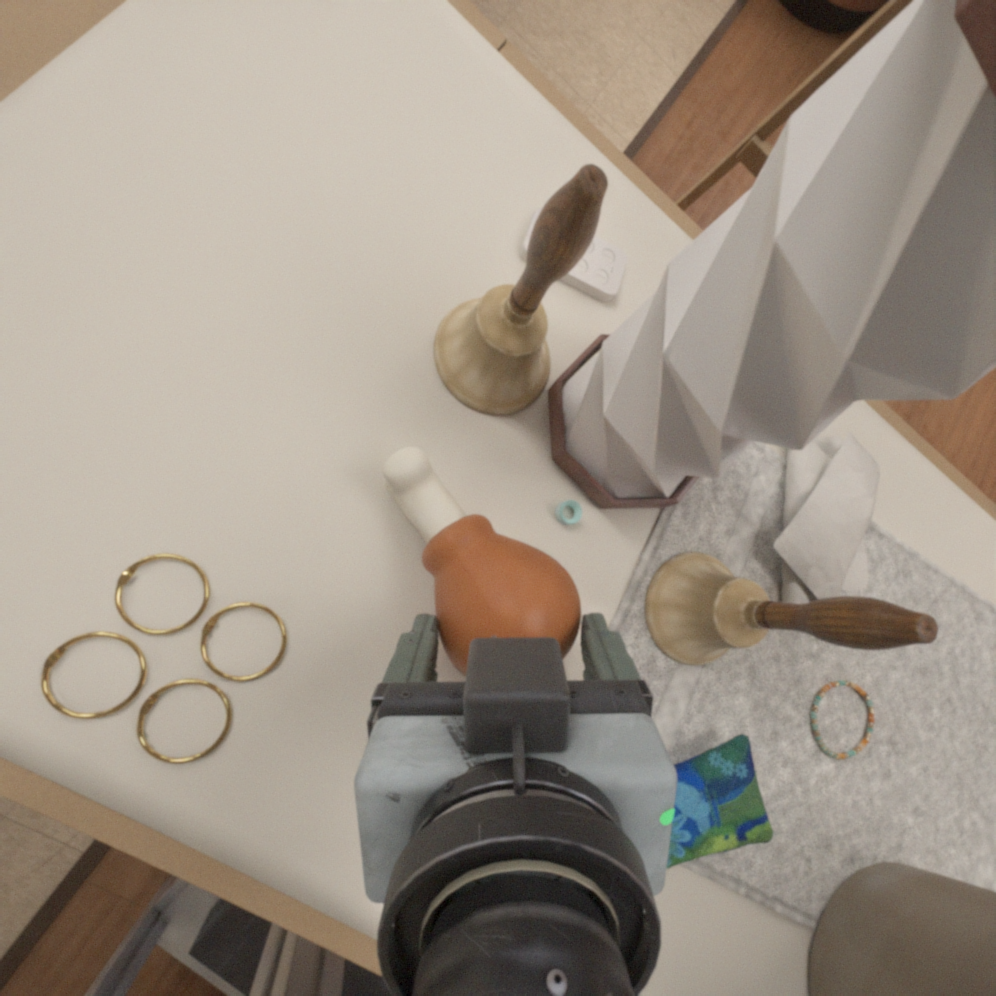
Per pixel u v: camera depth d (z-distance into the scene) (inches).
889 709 15.92
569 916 4.14
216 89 11.90
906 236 4.83
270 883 10.82
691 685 13.97
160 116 11.51
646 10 58.14
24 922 35.79
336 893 11.16
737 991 13.74
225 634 10.97
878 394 7.65
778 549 14.18
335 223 12.41
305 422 11.81
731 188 59.65
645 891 4.53
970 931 11.62
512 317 10.74
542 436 13.50
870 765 15.51
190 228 11.47
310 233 12.22
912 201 4.89
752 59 62.14
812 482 15.06
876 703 15.79
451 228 13.27
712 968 13.59
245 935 30.97
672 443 10.16
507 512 13.04
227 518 11.17
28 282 10.53
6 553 10.03
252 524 11.31
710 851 12.61
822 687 15.25
